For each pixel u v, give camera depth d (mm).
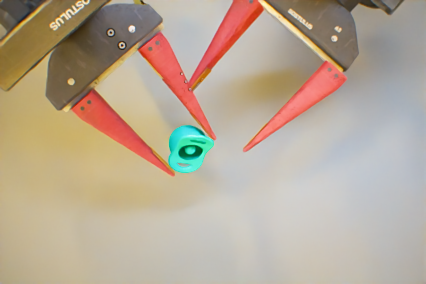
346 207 486
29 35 196
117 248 480
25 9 196
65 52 277
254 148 504
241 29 345
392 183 491
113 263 476
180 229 484
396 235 476
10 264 477
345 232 479
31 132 514
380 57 527
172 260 476
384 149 500
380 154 499
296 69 525
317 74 324
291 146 503
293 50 531
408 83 519
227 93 520
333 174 495
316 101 330
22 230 486
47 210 492
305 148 502
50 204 493
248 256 476
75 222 488
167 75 322
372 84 519
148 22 295
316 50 331
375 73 522
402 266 468
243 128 510
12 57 196
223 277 471
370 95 516
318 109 513
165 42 311
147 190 495
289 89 519
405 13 542
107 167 502
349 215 483
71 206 492
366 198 487
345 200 487
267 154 502
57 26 201
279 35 536
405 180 491
